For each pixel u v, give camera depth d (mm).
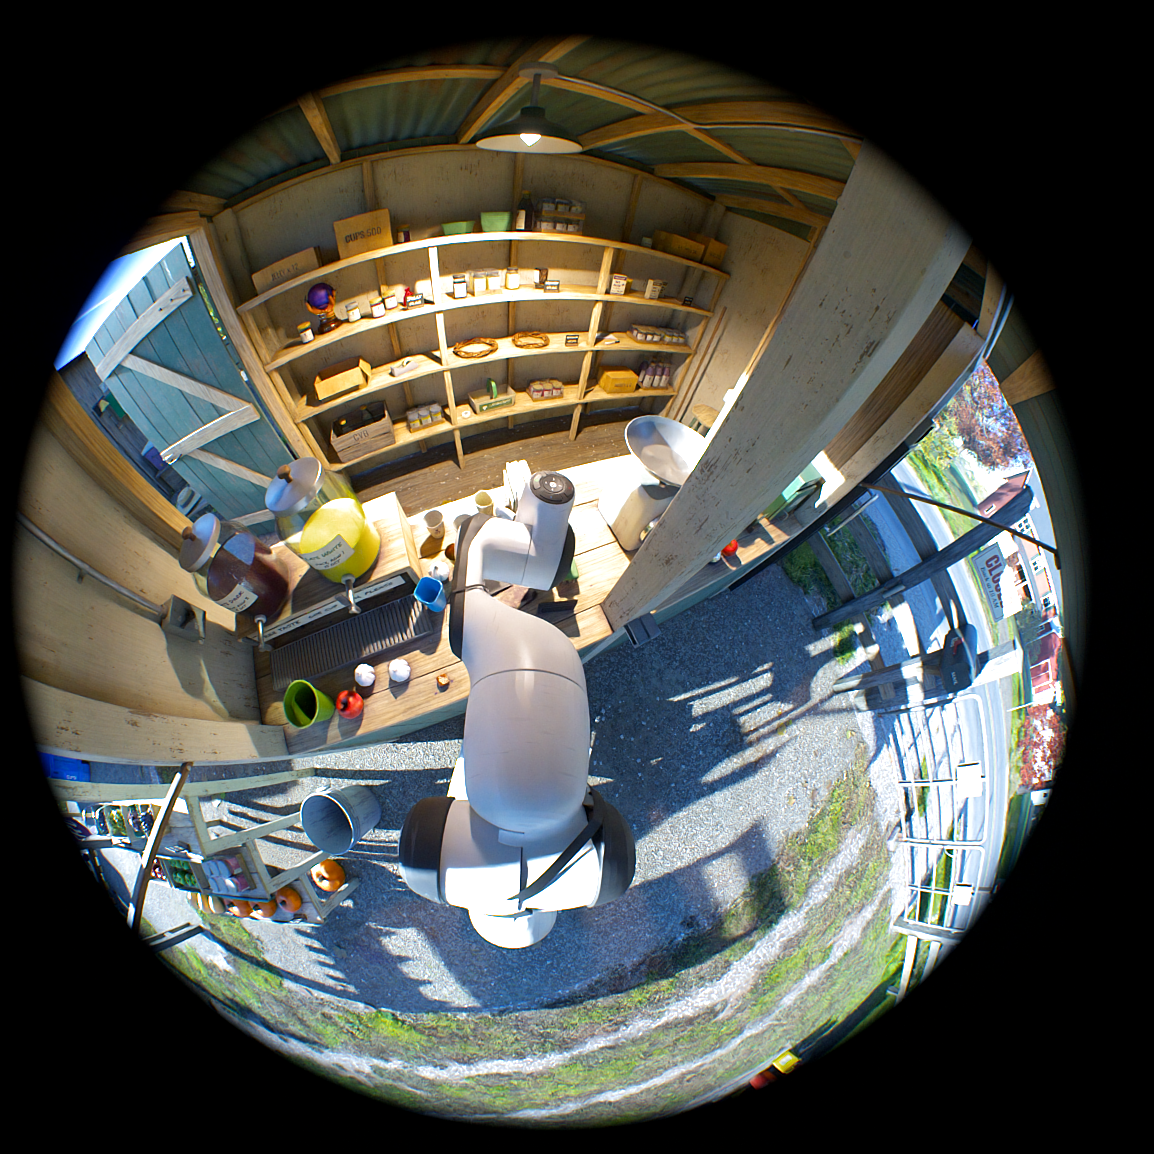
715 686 1643
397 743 1349
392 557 657
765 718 1571
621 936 952
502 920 170
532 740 183
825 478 906
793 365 171
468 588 322
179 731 241
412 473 2080
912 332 74
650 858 1194
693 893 1079
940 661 743
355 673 637
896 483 1022
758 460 255
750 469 270
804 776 1397
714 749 1480
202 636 410
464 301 1049
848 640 1839
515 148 292
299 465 415
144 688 213
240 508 1403
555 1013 615
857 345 109
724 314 1443
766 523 1039
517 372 1897
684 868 1160
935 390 310
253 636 540
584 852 176
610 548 900
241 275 428
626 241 1113
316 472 413
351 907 851
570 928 977
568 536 451
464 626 283
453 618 291
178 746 224
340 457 1506
